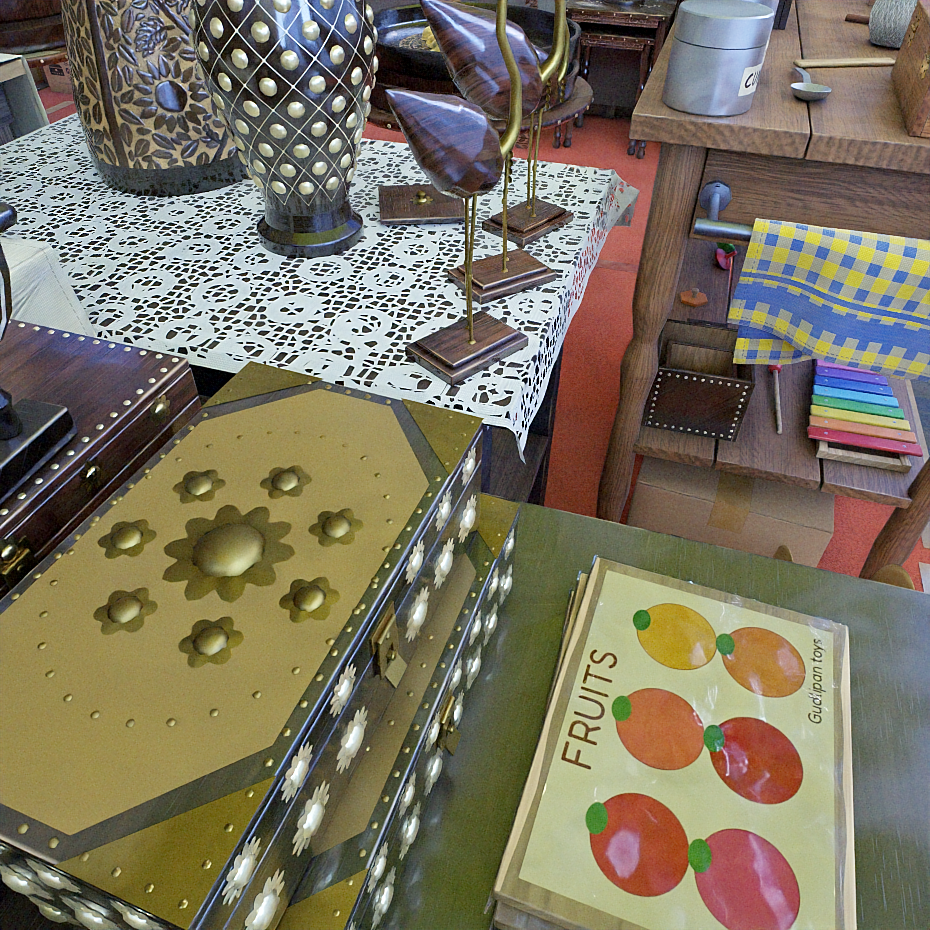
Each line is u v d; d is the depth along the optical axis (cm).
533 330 65.5
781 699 42.9
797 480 96.4
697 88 68.2
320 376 59.5
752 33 64.9
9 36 141.0
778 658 44.9
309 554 32.7
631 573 49.7
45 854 23.3
